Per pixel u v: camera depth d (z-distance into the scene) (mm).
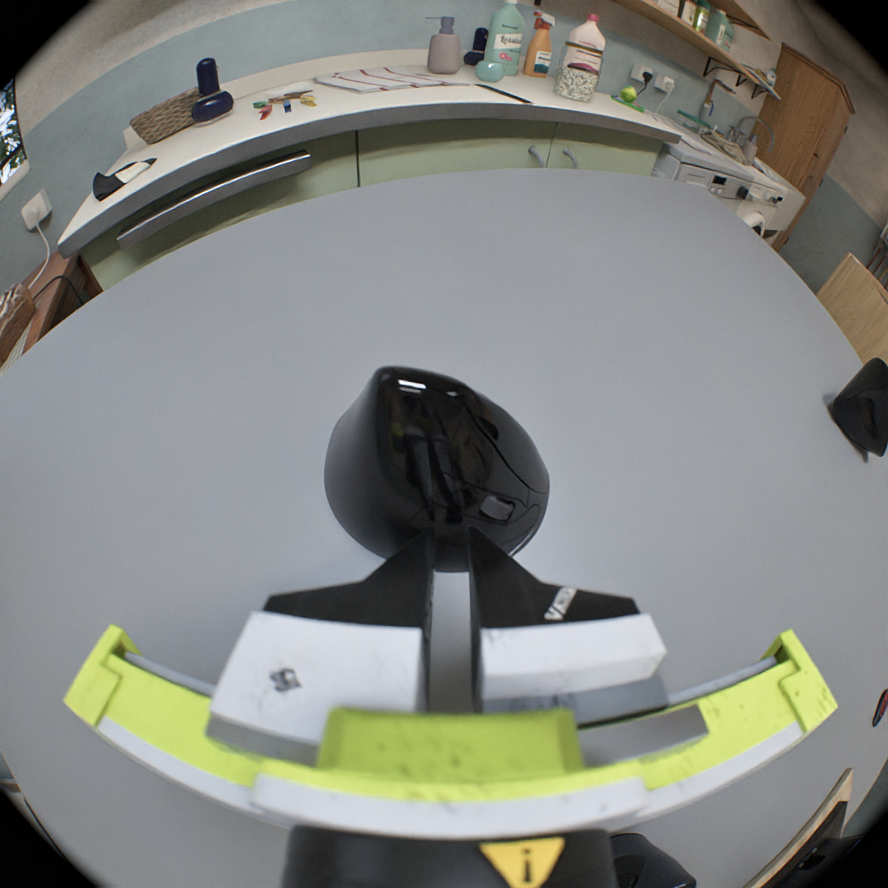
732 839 75
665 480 195
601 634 66
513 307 245
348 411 165
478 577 93
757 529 184
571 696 62
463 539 143
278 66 506
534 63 652
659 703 56
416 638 67
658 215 360
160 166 296
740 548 178
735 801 95
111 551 146
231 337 217
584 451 199
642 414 214
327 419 195
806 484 203
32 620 106
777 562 174
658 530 181
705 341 256
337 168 455
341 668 59
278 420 193
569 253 285
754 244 395
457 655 148
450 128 471
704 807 99
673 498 190
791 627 153
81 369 198
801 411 238
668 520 184
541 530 178
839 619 151
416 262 260
